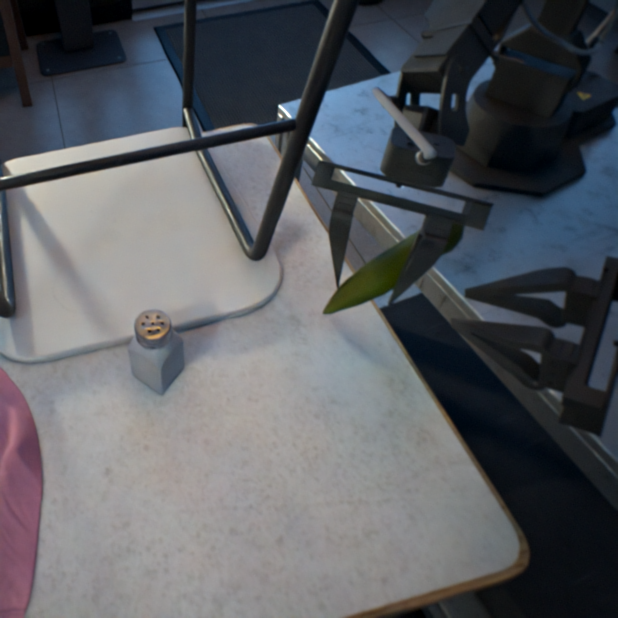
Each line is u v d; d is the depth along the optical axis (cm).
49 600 51.3
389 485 55.9
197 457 59.2
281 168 59.5
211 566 52.2
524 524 96.6
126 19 289.1
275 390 63.7
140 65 257.7
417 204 51.2
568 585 90.2
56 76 256.7
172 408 63.2
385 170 44.1
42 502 57.3
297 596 50.1
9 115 238.0
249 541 53.4
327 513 54.6
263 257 72.0
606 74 226.1
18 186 52.3
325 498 55.5
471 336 48.0
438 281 71.0
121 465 59.2
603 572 91.1
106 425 62.4
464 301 67.6
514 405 111.0
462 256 72.1
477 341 47.7
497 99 80.6
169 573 52.1
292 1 289.7
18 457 57.9
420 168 42.7
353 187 52.9
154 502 56.5
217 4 293.0
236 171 89.8
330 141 89.9
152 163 90.8
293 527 54.0
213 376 65.5
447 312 71.4
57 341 69.0
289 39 262.4
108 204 85.0
